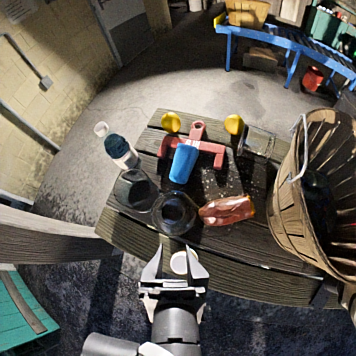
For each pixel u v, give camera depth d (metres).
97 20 0.950
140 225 0.438
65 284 0.886
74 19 0.722
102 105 1.473
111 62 1.527
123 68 1.726
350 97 0.755
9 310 0.445
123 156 0.392
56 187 1.196
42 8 0.373
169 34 2.064
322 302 0.270
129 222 0.444
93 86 1.478
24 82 0.685
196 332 0.126
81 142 1.326
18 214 0.313
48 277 0.910
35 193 1.193
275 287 0.333
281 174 0.290
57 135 1.294
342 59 0.803
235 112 1.219
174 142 0.496
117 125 1.321
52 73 0.909
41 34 0.553
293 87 1.293
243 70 1.427
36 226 0.344
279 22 1.640
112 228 0.443
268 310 0.711
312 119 0.246
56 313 0.784
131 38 1.518
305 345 0.520
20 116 0.770
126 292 0.854
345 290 0.179
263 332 0.652
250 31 0.907
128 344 0.095
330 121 0.257
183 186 0.462
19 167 0.942
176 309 0.148
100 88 1.594
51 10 0.458
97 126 0.309
